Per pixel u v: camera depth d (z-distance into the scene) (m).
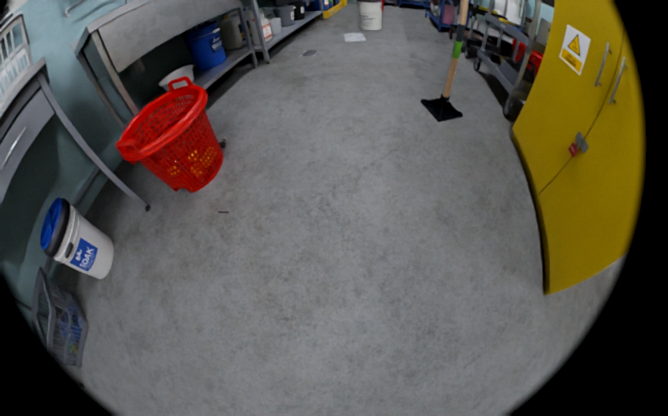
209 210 0.766
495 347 0.207
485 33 1.069
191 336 0.392
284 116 1.151
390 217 0.657
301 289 0.525
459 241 0.532
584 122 0.222
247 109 1.264
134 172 0.995
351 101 1.173
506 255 0.428
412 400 0.181
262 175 0.869
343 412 0.197
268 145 0.999
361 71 1.440
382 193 0.730
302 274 0.561
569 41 0.228
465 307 0.367
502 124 0.871
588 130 0.202
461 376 0.186
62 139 0.601
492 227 0.523
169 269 0.575
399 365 0.296
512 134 0.804
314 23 2.849
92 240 0.485
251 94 1.401
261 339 0.409
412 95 1.153
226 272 0.577
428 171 0.761
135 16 0.600
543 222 0.414
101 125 0.907
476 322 0.313
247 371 0.321
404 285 0.482
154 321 0.405
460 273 0.455
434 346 0.310
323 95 1.256
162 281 0.535
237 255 0.622
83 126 0.762
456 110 0.963
